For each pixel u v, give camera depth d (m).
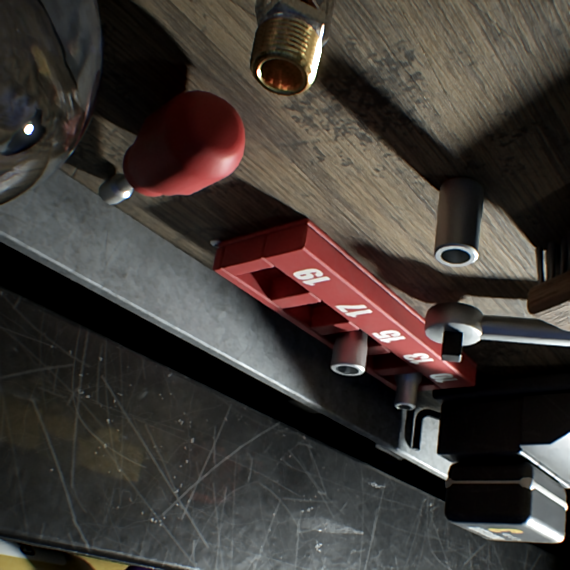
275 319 0.521
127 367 0.425
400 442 0.649
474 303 0.468
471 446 0.583
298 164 0.354
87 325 1.315
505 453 0.566
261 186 0.377
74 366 0.396
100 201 0.406
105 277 0.404
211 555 0.466
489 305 0.467
